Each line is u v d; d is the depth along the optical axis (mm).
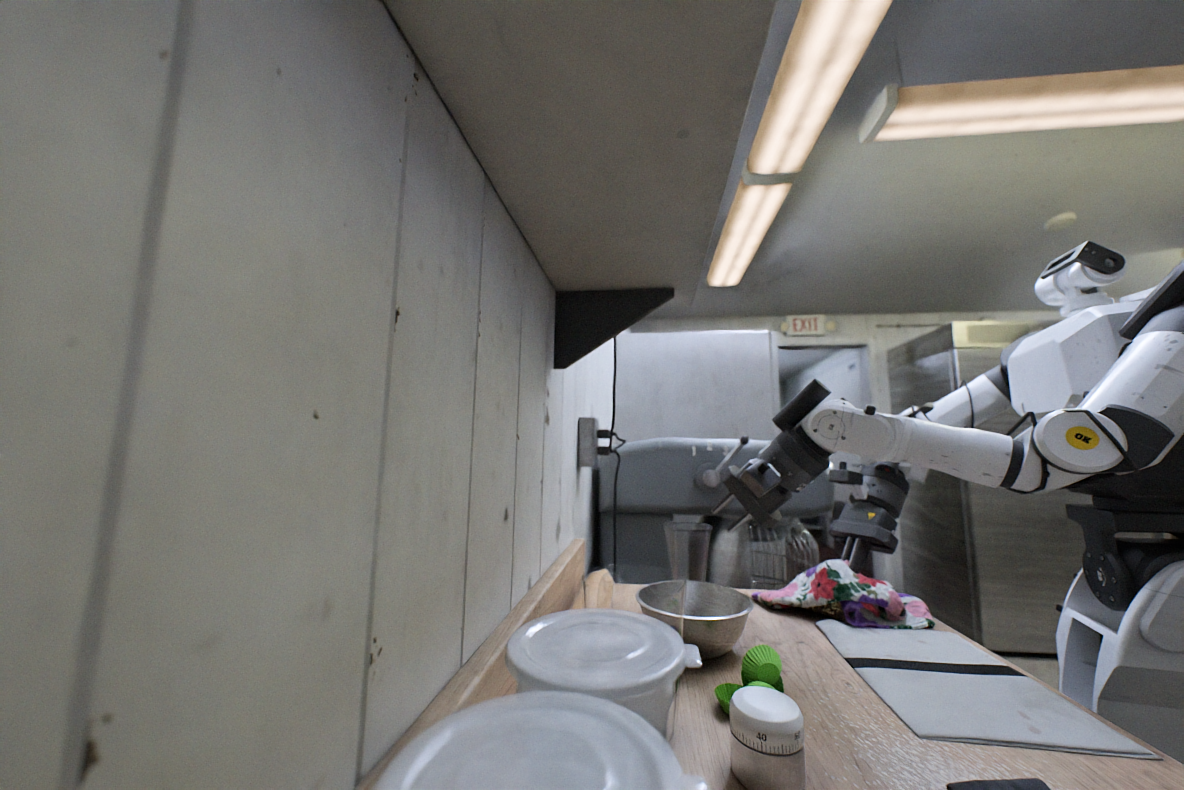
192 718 162
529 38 299
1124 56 1764
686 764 393
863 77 1874
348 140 247
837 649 623
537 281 660
